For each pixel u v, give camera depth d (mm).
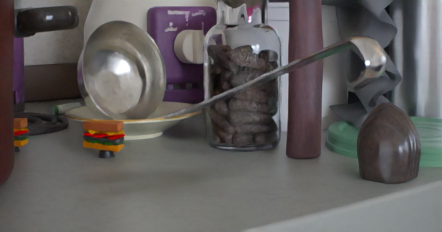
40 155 431
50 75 784
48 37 795
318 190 331
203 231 266
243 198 318
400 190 327
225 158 418
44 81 781
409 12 523
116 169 387
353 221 304
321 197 317
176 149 452
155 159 417
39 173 374
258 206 303
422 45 519
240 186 343
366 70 301
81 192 330
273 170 381
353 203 305
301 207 300
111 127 414
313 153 412
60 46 806
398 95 543
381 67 306
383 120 346
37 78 775
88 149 453
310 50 403
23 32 372
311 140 411
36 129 516
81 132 532
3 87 322
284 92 517
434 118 507
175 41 615
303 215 287
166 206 304
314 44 404
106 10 641
